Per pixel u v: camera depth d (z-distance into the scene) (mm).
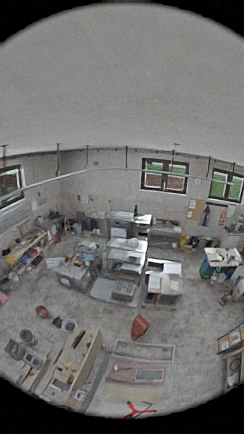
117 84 312
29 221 3736
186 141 1447
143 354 1464
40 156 3782
